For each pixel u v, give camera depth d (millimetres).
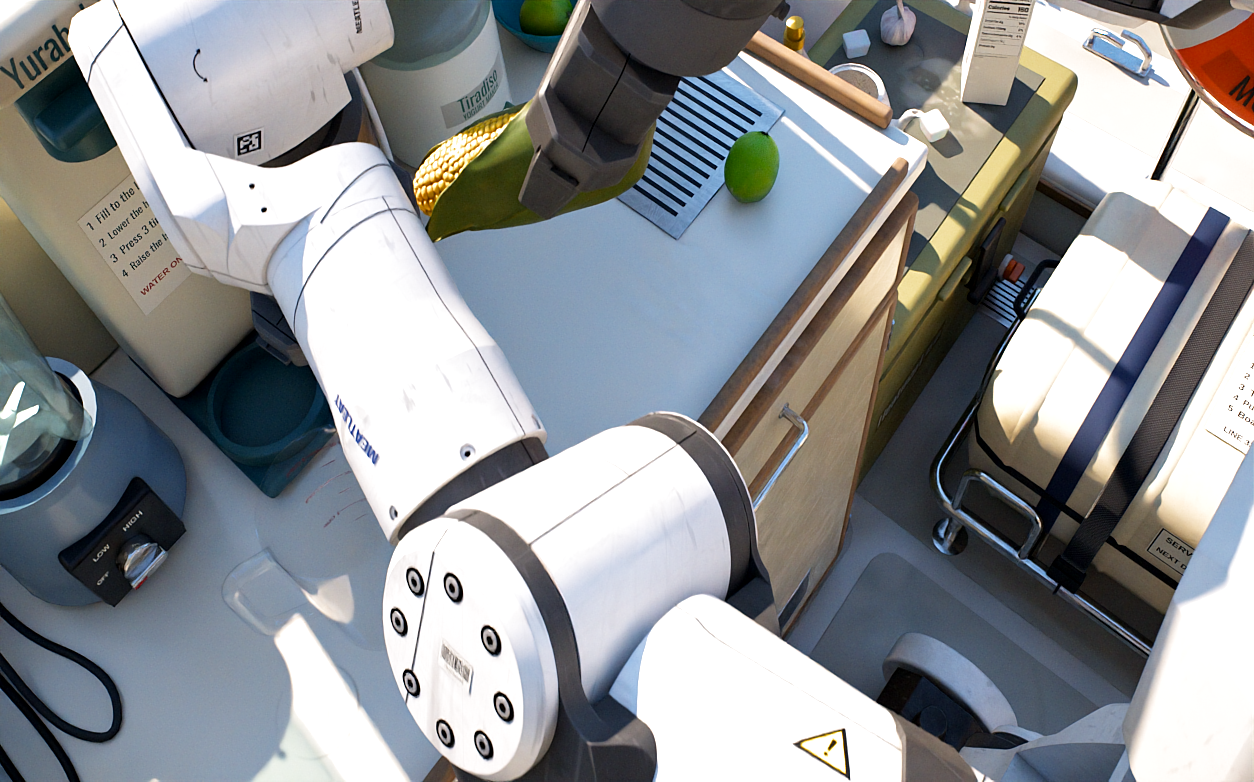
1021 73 1648
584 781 324
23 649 802
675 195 964
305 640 792
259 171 405
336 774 745
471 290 931
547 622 321
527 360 894
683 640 344
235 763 753
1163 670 379
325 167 408
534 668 316
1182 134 1711
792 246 932
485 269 941
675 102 1016
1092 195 1876
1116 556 1503
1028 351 1481
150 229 757
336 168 410
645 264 933
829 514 1420
